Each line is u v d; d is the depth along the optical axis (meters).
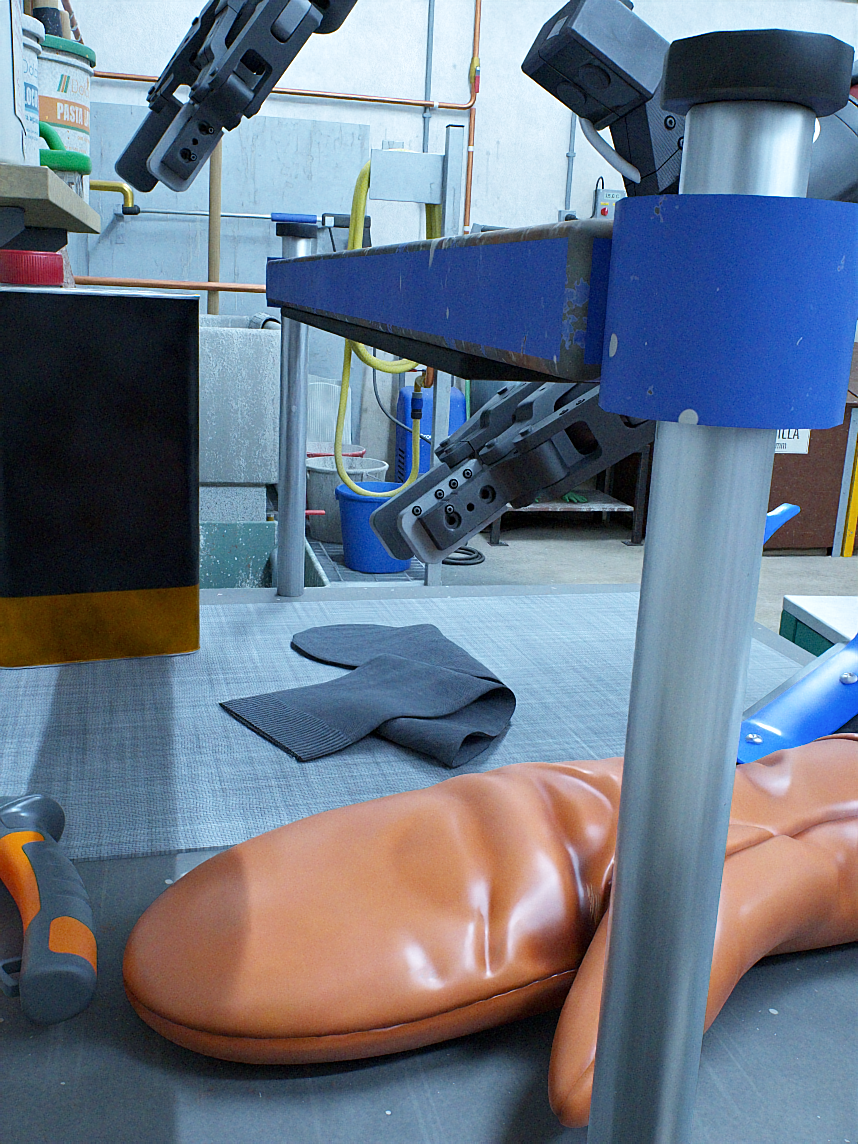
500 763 0.493
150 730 0.509
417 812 0.345
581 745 0.517
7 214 0.856
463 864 0.317
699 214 0.147
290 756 0.489
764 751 0.472
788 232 0.145
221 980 0.287
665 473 0.167
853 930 0.349
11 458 0.552
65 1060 0.297
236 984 0.285
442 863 0.318
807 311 0.149
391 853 0.327
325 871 0.319
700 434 0.162
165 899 0.321
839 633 1.121
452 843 0.326
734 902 0.290
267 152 4.239
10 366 0.541
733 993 0.340
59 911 0.319
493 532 4.310
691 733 0.172
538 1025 0.320
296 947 0.292
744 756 0.465
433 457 3.087
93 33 4.011
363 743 0.507
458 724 0.521
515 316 0.199
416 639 0.623
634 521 4.448
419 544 0.395
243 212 4.272
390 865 0.321
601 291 0.173
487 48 4.332
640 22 0.413
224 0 0.549
